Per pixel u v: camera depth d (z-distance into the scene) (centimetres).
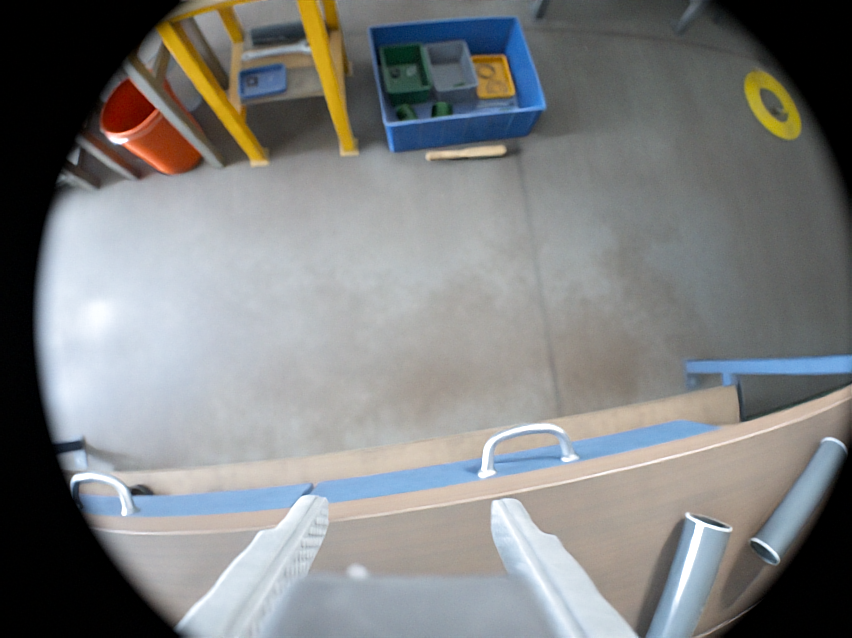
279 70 96.2
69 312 102.5
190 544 22.4
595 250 122.9
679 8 143.4
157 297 106.6
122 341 103.8
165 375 104.2
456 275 117.0
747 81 139.6
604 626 7.1
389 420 109.7
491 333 115.9
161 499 39.1
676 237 126.9
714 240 128.6
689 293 124.8
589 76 131.6
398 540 24.0
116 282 105.6
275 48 97.6
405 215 117.6
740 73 142.0
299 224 113.9
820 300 131.7
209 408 104.6
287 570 9.2
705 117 135.5
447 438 89.7
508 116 110.3
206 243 110.2
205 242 110.2
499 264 118.9
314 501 13.7
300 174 115.8
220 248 110.5
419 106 122.4
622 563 25.3
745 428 29.3
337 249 114.2
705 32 143.1
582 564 25.0
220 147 114.2
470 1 130.8
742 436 27.6
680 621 22.1
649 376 119.6
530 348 116.6
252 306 109.5
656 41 138.1
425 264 116.4
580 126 128.2
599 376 117.8
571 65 131.4
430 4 128.8
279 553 9.7
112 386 101.9
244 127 98.7
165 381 104.0
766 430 27.8
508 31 117.8
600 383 117.6
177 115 85.0
